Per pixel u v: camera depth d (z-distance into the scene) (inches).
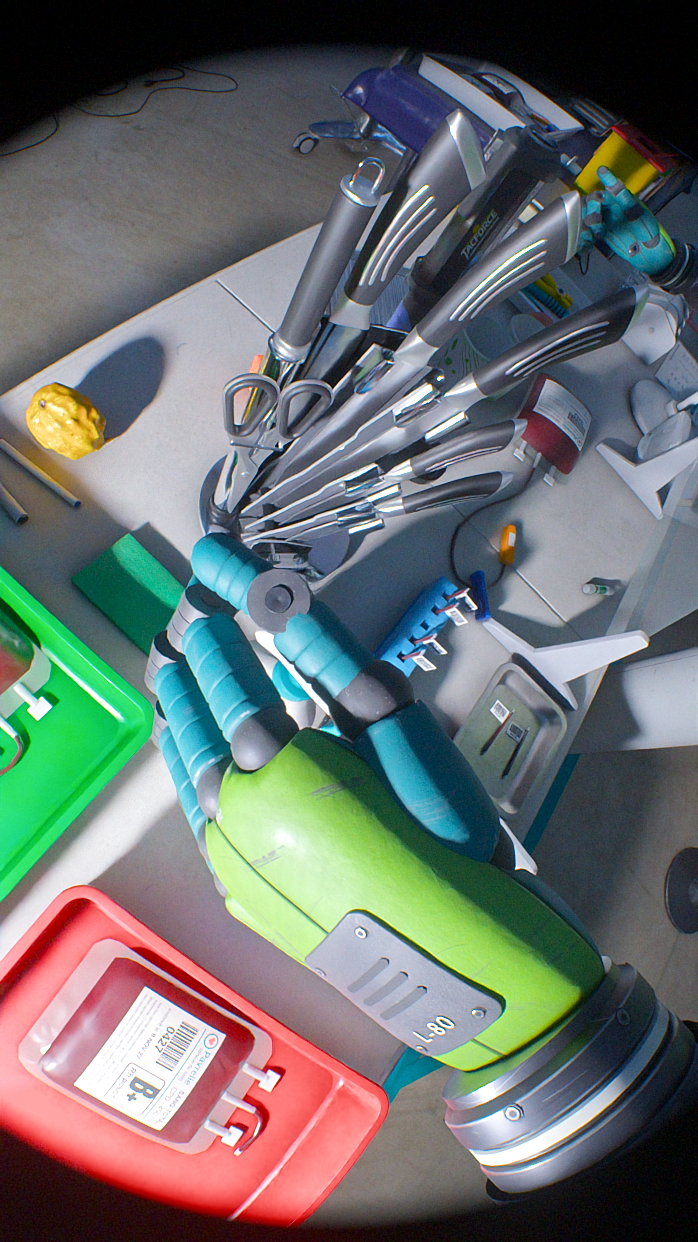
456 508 26.60
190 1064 15.28
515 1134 3.48
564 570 28.53
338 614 22.50
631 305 11.40
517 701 24.84
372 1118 15.61
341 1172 14.59
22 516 18.07
